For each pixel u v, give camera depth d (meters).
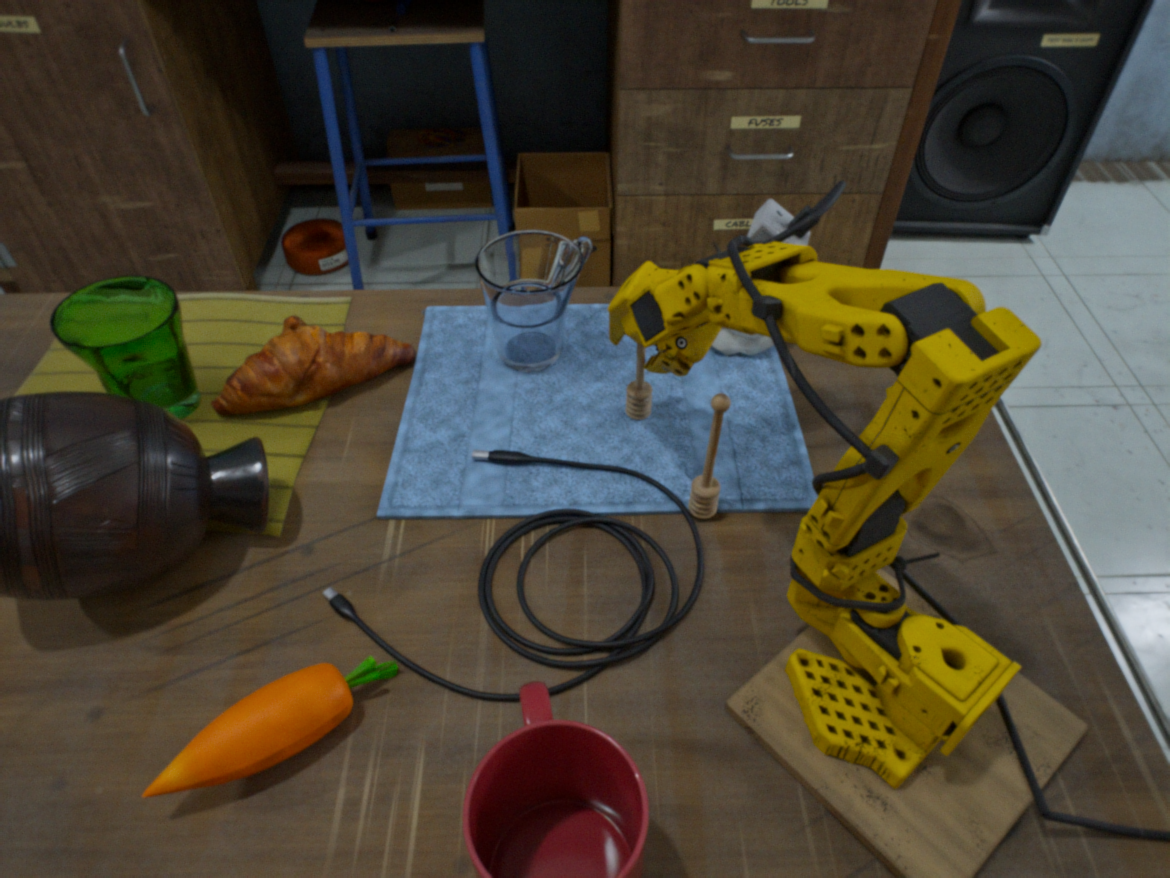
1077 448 1.801
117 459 0.478
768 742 0.472
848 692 0.473
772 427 0.651
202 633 0.529
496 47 2.349
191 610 0.540
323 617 0.537
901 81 1.720
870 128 1.793
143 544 0.490
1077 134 2.120
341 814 0.454
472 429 0.647
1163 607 1.528
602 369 0.696
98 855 0.438
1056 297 2.169
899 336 0.336
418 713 0.493
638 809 0.382
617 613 0.541
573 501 0.599
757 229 0.519
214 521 0.588
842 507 0.396
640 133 1.786
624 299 0.519
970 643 0.433
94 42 1.619
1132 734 0.487
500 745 0.381
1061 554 0.575
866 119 1.778
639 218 1.937
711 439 0.539
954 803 0.448
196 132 1.806
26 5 1.568
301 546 0.576
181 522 0.505
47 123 1.733
